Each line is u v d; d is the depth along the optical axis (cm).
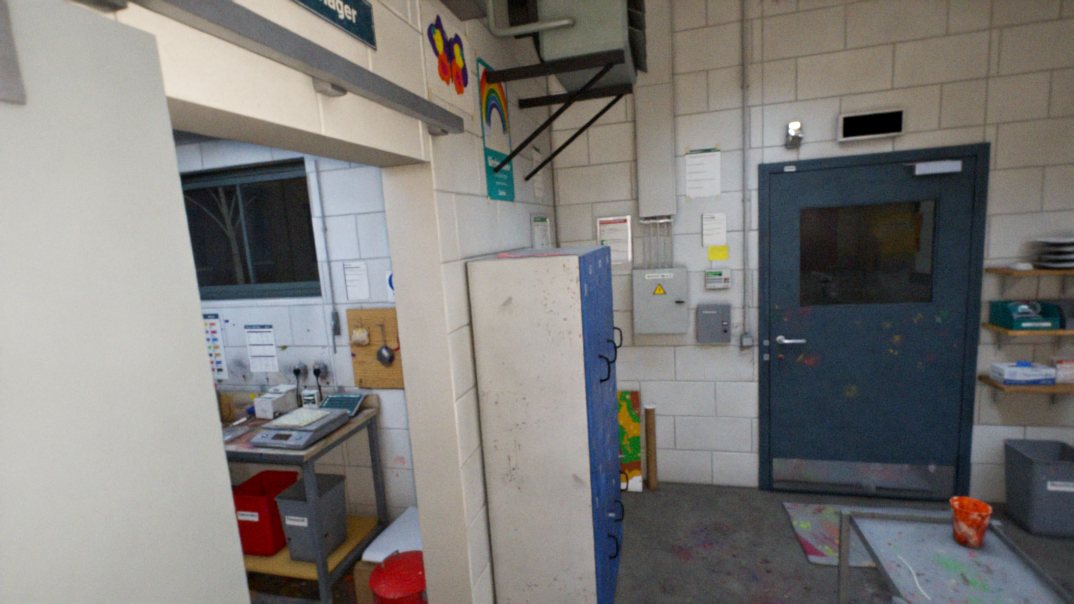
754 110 310.5
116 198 63.7
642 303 336.4
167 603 68.7
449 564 193.8
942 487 315.5
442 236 175.8
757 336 330.9
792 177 309.8
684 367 346.4
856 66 293.3
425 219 173.6
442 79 178.8
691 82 317.0
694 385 346.5
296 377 301.7
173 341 70.5
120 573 63.0
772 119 308.7
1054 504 274.1
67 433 57.9
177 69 81.5
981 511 152.4
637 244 341.4
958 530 151.7
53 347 56.8
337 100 121.3
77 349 59.1
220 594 76.7
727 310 327.4
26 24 55.2
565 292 185.4
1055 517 275.2
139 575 65.2
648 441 350.8
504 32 208.8
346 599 267.4
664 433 357.3
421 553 234.3
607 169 338.7
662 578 266.6
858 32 290.4
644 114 321.0
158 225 68.9
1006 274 274.0
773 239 318.1
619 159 335.7
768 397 334.0
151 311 67.7
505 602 213.5
